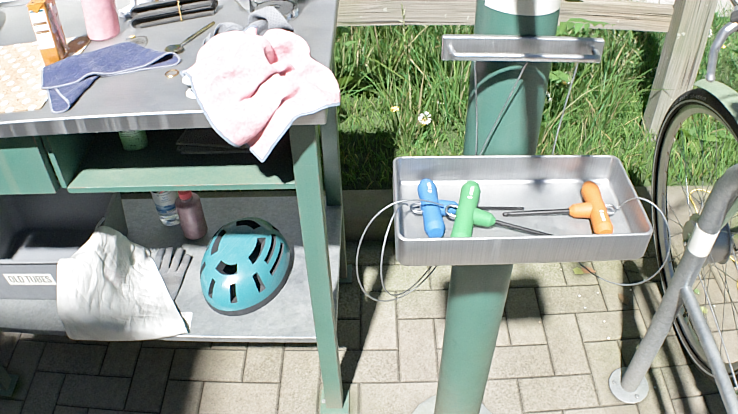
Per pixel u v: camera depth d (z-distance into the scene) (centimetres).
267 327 125.8
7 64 96.9
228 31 92.6
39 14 88.7
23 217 145.5
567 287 169.6
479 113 75.2
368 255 180.5
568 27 171.3
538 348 154.1
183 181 98.0
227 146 102.9
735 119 107.5
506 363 150.9
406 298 167.9
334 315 121.4
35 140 88.8
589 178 78.6
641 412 138.0
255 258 140.8
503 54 64.9
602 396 142.3
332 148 142.7
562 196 76.6
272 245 132.9
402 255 67.1
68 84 89.1
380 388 146.2
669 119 144.9
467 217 70.0
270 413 141.0
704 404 137.9
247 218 135.5
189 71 84.9
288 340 124.4
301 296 132.1
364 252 181.4
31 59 97.6
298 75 86.5
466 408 119.1
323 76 87.2
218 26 94.6
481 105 74.3
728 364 124.5
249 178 98.3
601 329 157.8
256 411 141.4
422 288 170.7
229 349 155.8
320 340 122.7
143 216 152.1
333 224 149.3
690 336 147.5
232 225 133.3
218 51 87.2
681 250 179.3
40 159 91.0
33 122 82.9
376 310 164.9
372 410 141.6
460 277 95.3
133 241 145.2
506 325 160.5
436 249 66.3
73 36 104.1
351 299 167.9
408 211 74.9
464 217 70.0
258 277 128.0
